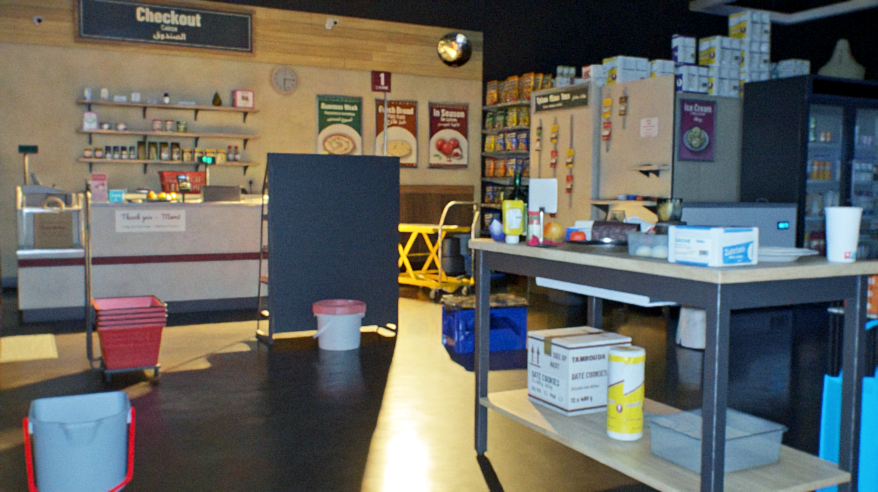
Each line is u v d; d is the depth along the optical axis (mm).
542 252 2513
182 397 3729
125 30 7898
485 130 9670
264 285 6472
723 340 1919
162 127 8152
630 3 10821
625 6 10786
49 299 5752
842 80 7085
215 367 4351
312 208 5089
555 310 6500
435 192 9624
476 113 9833
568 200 7045
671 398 3788
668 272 2022
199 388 3897
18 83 7532
